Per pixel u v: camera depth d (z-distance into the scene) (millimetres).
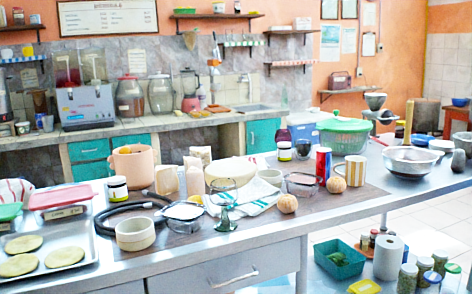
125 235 915
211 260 965
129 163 1322
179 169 1600
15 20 2532
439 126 4397
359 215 1139
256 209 1123
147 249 950
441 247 2458
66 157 2525
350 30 3886
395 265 1782
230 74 3468
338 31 3828
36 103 2672
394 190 1269
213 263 969
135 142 2671
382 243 1807
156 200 1267
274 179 1280
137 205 1193
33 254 913
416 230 2721
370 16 3944
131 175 1336
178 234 1021
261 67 3580
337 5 3732
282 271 1075
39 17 2619
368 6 3901
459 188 1328
